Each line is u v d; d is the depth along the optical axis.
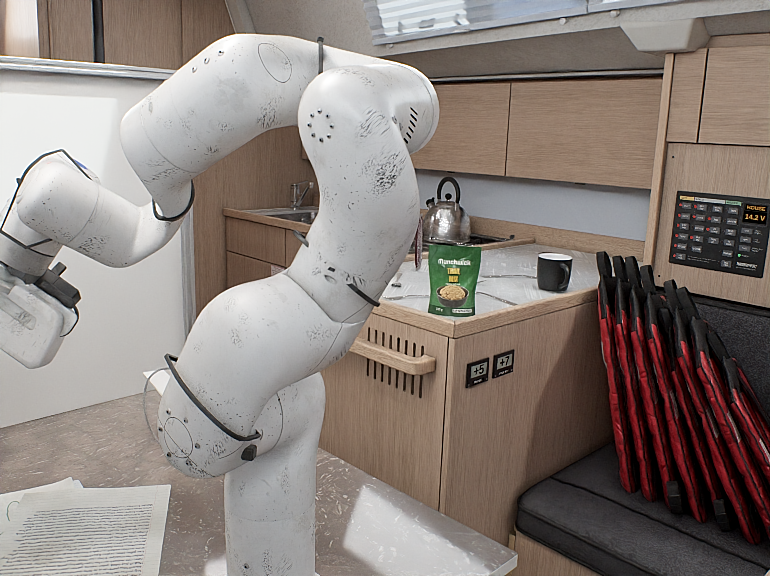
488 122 2.562
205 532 0.928
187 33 2.915
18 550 0.863
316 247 0.566
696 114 1.780
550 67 2.302
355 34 2.589
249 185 3.279
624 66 2.124
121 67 1.237
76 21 2.607
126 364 1.372
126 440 1.192
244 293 0.542
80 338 1.294
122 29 2.733
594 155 2.257
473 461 1.504
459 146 2.682
